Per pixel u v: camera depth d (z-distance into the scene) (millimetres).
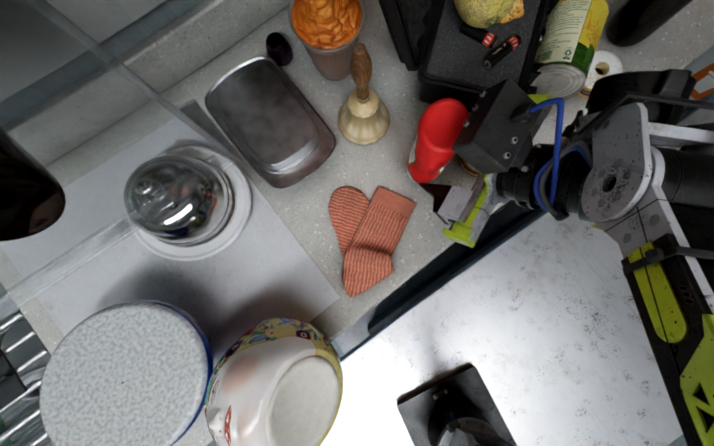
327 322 458
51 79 417
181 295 464
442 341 529
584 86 477
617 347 526
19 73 382
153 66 461
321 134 449
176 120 498
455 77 428
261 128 429
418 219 476
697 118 572
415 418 501
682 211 196
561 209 311
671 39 505
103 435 352
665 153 210
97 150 494
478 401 503
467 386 506
